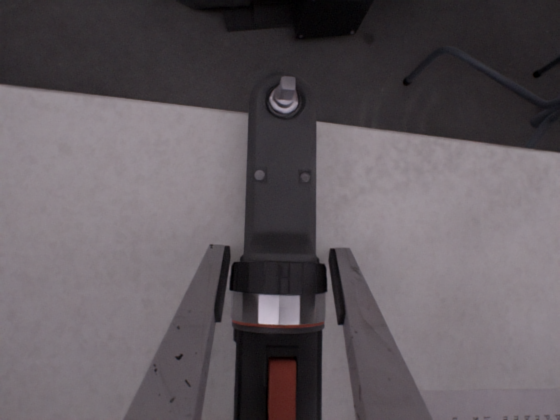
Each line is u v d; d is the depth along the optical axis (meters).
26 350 0.156
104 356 0.159
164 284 0.166
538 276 0.185
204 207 0.174
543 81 1.263
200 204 0.174
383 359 0.110
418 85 1.210
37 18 1.116
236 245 0.172
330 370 0.168
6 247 0.162
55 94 0.175
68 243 0.165
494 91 1.236
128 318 0.163
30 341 0.157
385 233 0.180
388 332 0.118
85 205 0.168
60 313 0.160
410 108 1.194
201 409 0.106
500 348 0.177
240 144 0.180
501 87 1.241
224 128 0.180
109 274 0.165
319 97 1.168
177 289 0.167
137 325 0.162
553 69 1.275
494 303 0.180
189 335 0.115
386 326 0.120
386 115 1.182
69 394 0.155
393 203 0.183
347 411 0.166
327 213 0.179
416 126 1.186
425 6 1.261
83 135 0.173
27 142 0.170
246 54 1.166
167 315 0.164
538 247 0.187
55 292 0.161
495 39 1.269
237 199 0.176
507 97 1.238
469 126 1.206
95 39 1.124
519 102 1.240
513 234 0.187
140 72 1.122
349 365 0.118
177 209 0.172
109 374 0.158
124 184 0.171
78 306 0.161
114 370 0.159
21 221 0.164
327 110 1.164
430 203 0.185
